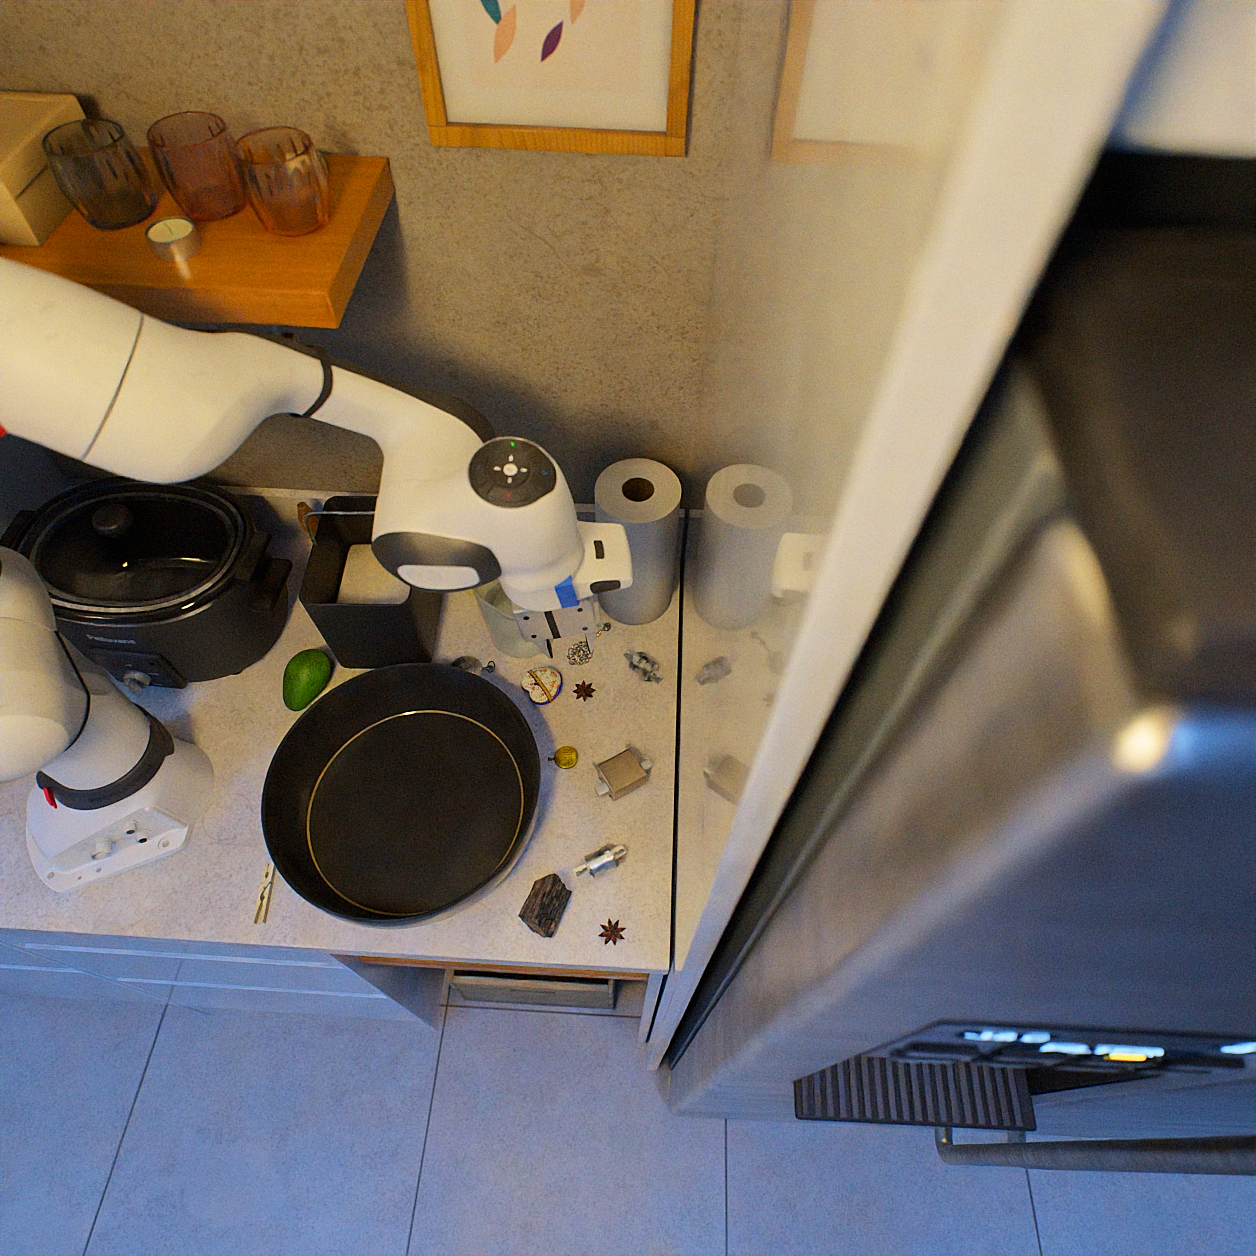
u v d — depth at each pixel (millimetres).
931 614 275
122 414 520
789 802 511
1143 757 167
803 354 299
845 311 234
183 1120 1606
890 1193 1569
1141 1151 655
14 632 730
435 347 974
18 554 806
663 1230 1529
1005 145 143
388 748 1074
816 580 256
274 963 1154
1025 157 144
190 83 738
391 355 987
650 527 1016
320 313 678
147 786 936
